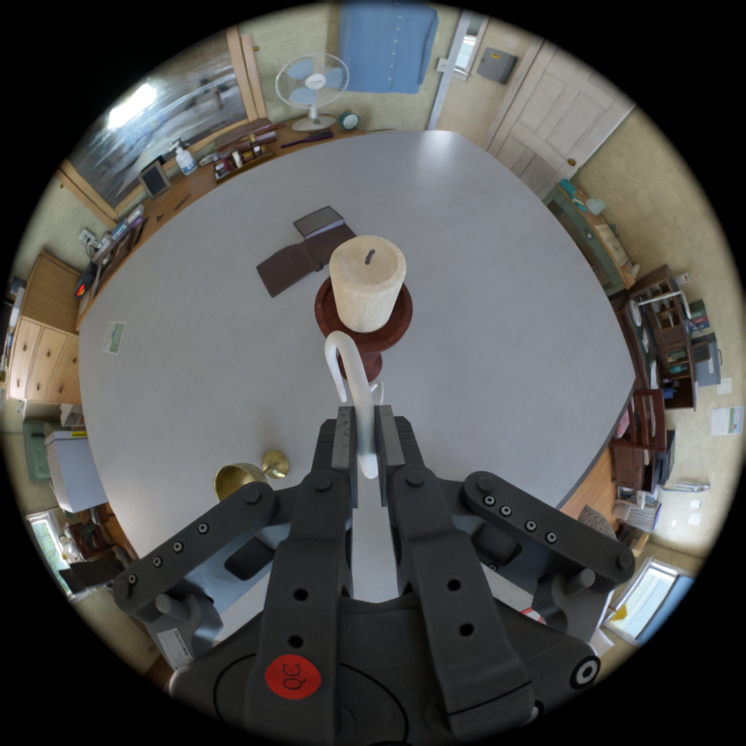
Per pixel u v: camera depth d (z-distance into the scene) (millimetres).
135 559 742
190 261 379
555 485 382
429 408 380
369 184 438
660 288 525
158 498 307
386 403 376
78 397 581
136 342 345
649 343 686
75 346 407
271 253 394
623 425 863
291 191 421
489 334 407
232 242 392
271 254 394
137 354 342
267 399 361
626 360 457
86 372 307
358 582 328
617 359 449
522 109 550
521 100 471
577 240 1183
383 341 152
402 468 58
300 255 386
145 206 451
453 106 1060
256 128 420
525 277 437
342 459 63
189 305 368
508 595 172
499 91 560
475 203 459
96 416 301
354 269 101
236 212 404
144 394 335
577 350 429
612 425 418
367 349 150
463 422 382
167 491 314
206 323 367
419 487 52
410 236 422
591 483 1301
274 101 410
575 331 435
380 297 103
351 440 71
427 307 403
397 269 101
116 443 305
